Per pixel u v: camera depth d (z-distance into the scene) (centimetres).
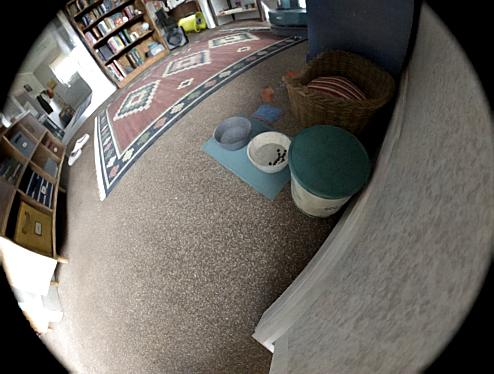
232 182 46.6
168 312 33.0
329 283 16.6
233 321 29.9
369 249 12.5
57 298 38.0
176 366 24.5
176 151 58.6
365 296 7.5
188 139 60.0
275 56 81.5
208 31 193.2
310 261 32.0
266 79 68.8
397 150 20.7
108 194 59.3
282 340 13.1
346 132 28.2
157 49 158.2
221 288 34.2
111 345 27.5
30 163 45.2
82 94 351.5
